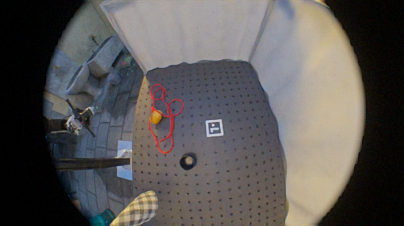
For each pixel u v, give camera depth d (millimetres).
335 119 144
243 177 383
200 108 533
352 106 86
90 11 722
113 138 1152
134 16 293
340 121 125
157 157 432
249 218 285
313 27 145
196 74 632
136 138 470
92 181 809
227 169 405
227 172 399
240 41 527
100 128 1216
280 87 427
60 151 896
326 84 171
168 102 554
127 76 1667
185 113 524
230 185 372
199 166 415
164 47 531
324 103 189
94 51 1242
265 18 335
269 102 533
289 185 311
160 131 486
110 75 1468
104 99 1387
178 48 565
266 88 548
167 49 547
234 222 283
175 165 428
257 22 388
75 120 159
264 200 319
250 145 445
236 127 485
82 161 232
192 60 656
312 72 214
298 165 302
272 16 307
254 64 644
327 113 177
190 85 597
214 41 533
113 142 1126
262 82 568
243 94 562
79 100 1010
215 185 376
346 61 82
